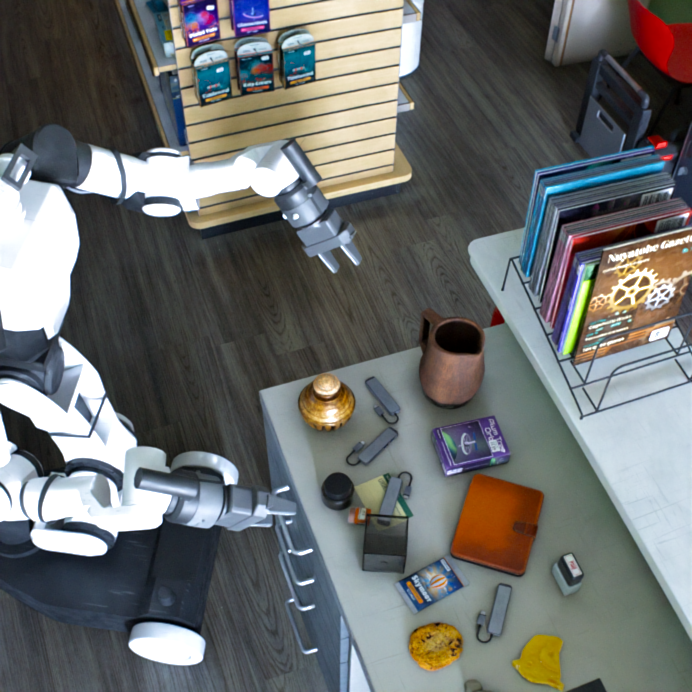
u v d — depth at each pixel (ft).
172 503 4.645
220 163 5.880
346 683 6.517
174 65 9.144
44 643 7.968
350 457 5.832
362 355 10.081
